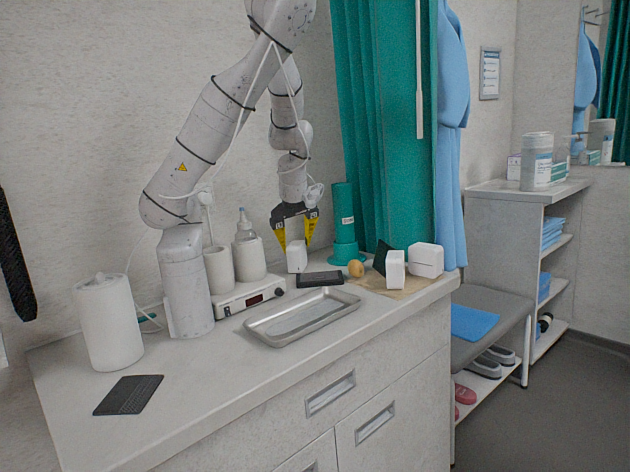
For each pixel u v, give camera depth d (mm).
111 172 933
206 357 777
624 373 1901
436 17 1077
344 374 845
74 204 894
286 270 1206
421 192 1141
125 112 933
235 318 927
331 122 1343
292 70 783
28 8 792
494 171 2124
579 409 1707
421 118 1061
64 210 883
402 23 1037
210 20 1029
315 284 1059
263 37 640
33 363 815
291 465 784
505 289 1875
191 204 813
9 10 775
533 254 1738
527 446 1547
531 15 1979
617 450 1492
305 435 797
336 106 1347
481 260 1932
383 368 934
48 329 898
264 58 650
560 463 1461
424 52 1071
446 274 1063
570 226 2039
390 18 1036
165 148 1004
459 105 1512
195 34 1010
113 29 892
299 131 900
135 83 937
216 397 656
